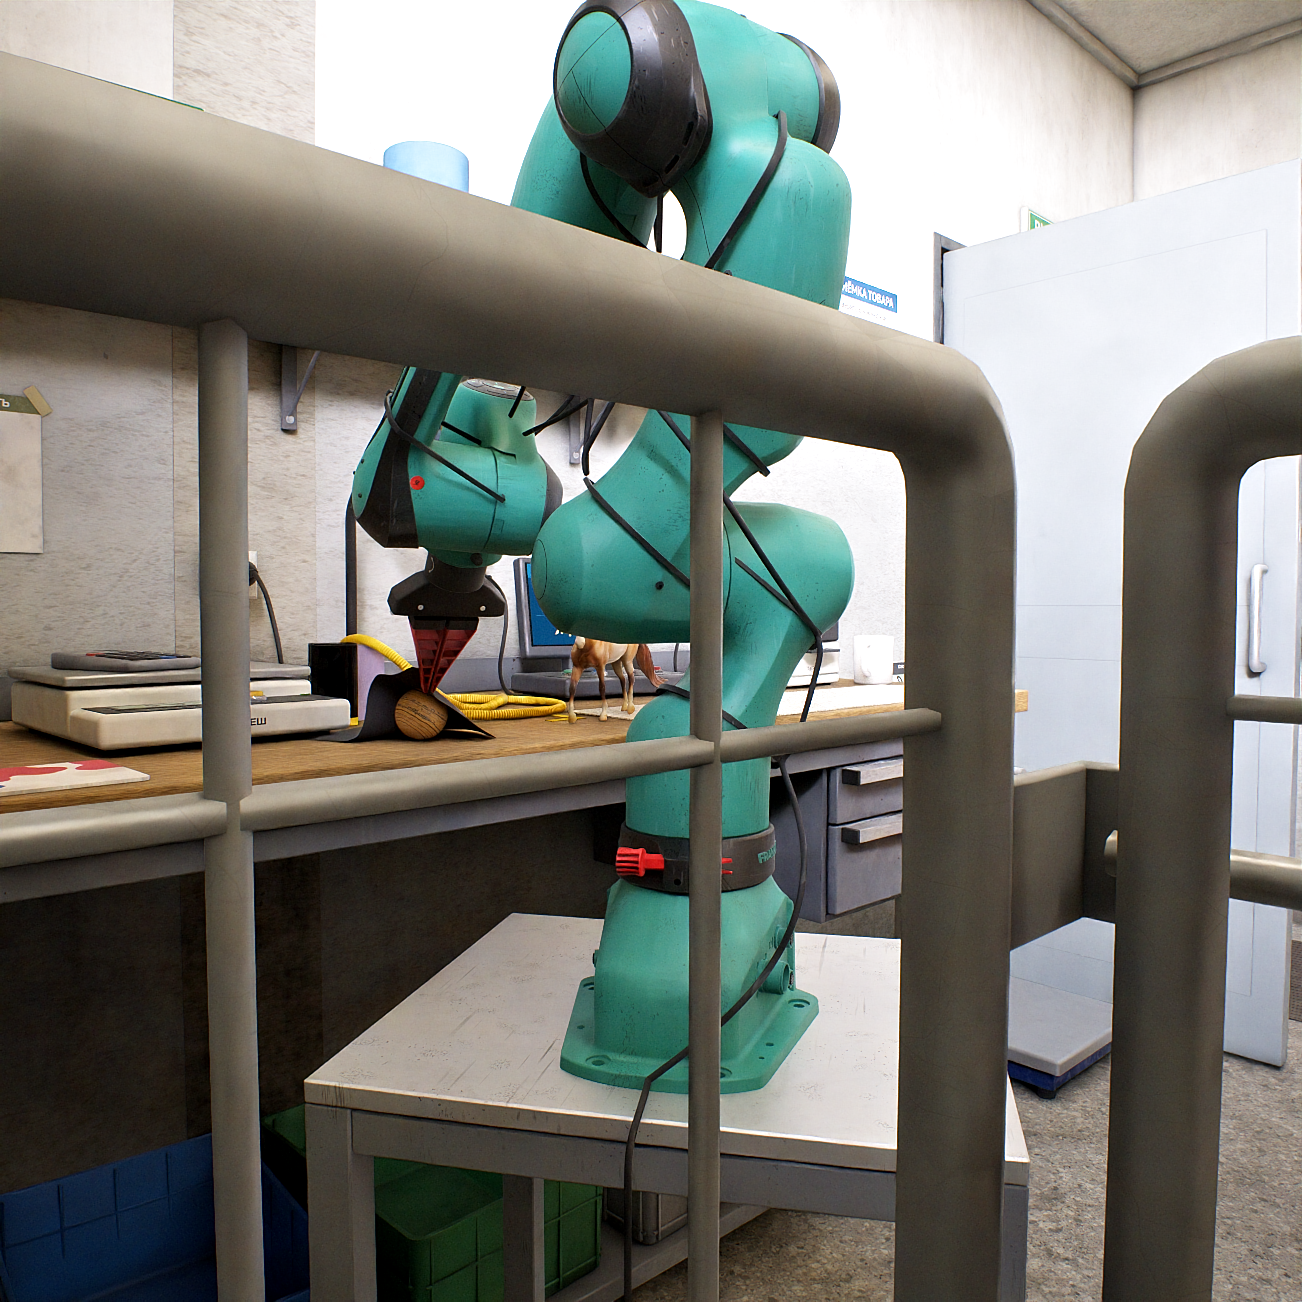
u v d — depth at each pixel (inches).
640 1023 26.57
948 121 113.99
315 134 64.53
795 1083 26.04
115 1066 58.00
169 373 59.06
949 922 5.62
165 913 59.74
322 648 51.09
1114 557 100.49
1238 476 5.51
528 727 51.31
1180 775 5.55
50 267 2.57
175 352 59.21
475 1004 31.24
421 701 45.38
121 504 57.53
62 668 46.88
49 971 55.59
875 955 35.73
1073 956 104.49
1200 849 5.52
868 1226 68.33
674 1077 25.60
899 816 65.58
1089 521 102.23
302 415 64.56
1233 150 137.86
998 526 5.55
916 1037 5.77
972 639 5.53
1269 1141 78.59
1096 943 102.62
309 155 2.93
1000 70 121.51
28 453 54.18
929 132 111.45
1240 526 92.02
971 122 117.29
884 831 63.28
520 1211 39.78
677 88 23.82
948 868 5.62
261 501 62.95
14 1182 54.54
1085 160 137.18
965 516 5.52
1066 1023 92.59
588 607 28.13
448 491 34.77
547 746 45.44
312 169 2.92
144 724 40.99
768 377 4.29
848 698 66.89
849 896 63.00
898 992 32.26
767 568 27.05
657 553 27.76
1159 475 5.54
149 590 58.69
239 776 3.03
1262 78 134.84
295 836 39.06
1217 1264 63.62
